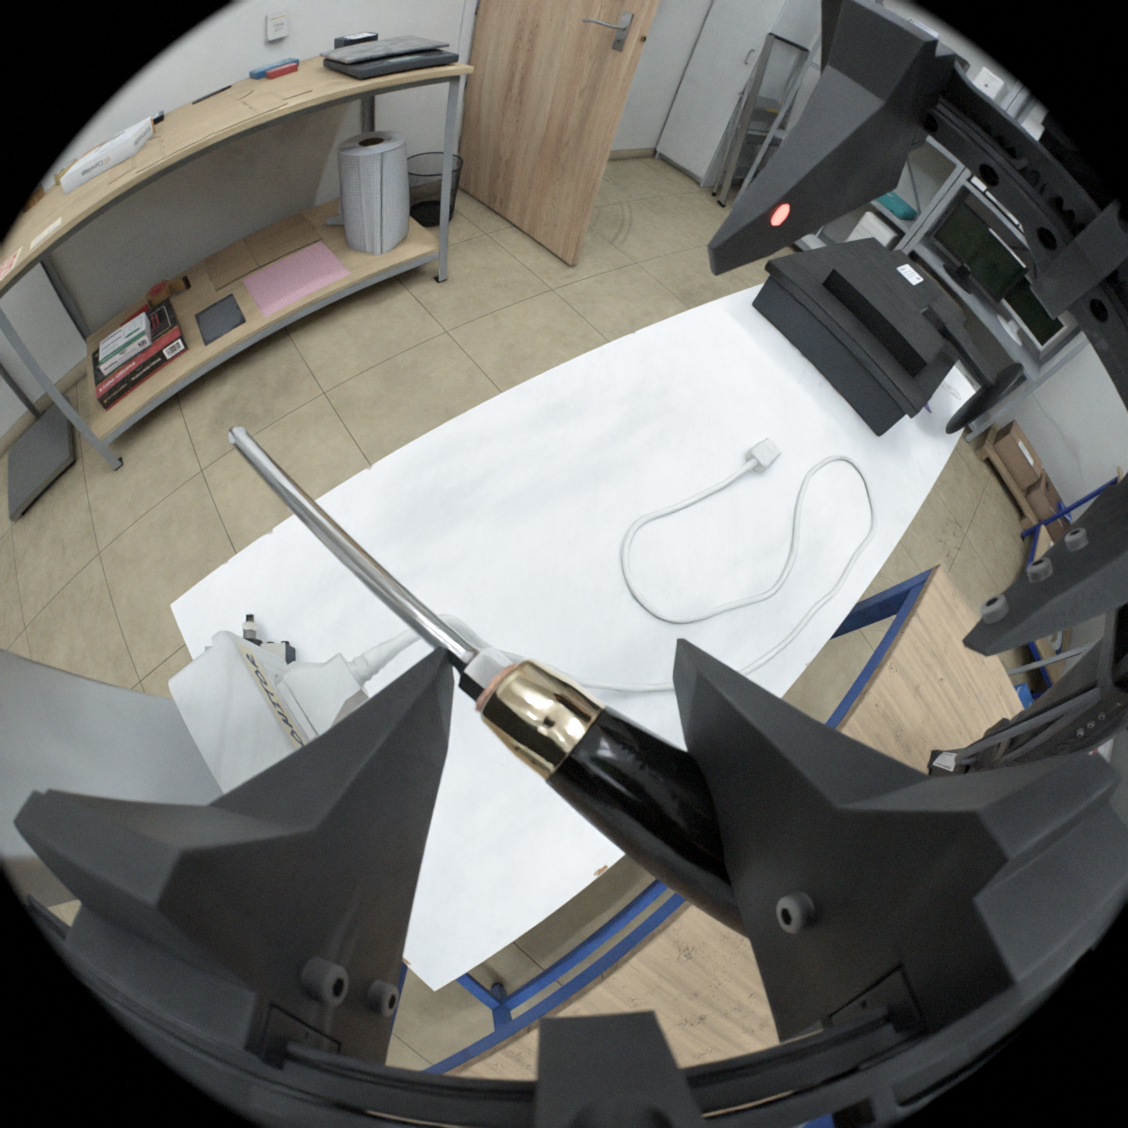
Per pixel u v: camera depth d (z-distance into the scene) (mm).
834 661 1356
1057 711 185
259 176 1164
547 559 429
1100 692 156
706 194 2271
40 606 883
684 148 2164
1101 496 74
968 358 532
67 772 56
